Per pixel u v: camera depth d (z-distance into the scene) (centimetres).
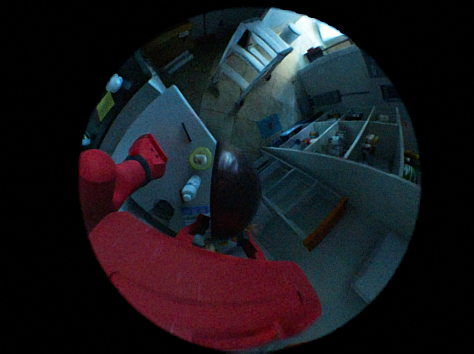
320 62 68.7
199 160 36.8
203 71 76.6
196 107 93.1
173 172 40.2
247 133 126.4
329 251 42.3
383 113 44.9
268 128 133.5
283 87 116.2
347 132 72.9
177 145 37.1
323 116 109.1
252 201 8.7
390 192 20.7
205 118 101.7
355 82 54.1
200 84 83.1
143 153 25.5
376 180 27.3
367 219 37.8
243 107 111.7
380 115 49.1
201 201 50.5
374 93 41.6
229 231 8.1
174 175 40.8
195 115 35.6
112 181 8.8
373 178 28.7
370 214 36.9
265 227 82.2
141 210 41.2
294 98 128.7
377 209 30.8
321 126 98.6
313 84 108.7
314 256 45.6
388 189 21.6
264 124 129.3
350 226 43.6
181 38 31.2
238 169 8.0
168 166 38.4
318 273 36.7
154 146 32.1
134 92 17.4
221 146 8.5
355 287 15.5
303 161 77.5
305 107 133.2
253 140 132.9
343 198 46.7
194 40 48.1
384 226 26.3
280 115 132.3
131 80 12.8
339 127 78.1
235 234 8.9
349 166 40.3
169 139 34.8
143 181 24.0
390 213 21.9
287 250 58.0
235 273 5.6
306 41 80.3
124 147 25.7
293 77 113.1
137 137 27.7
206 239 60.0
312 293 5.4
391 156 37.8
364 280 14.3
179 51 47.7
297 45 84.4
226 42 63.5
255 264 7.2
